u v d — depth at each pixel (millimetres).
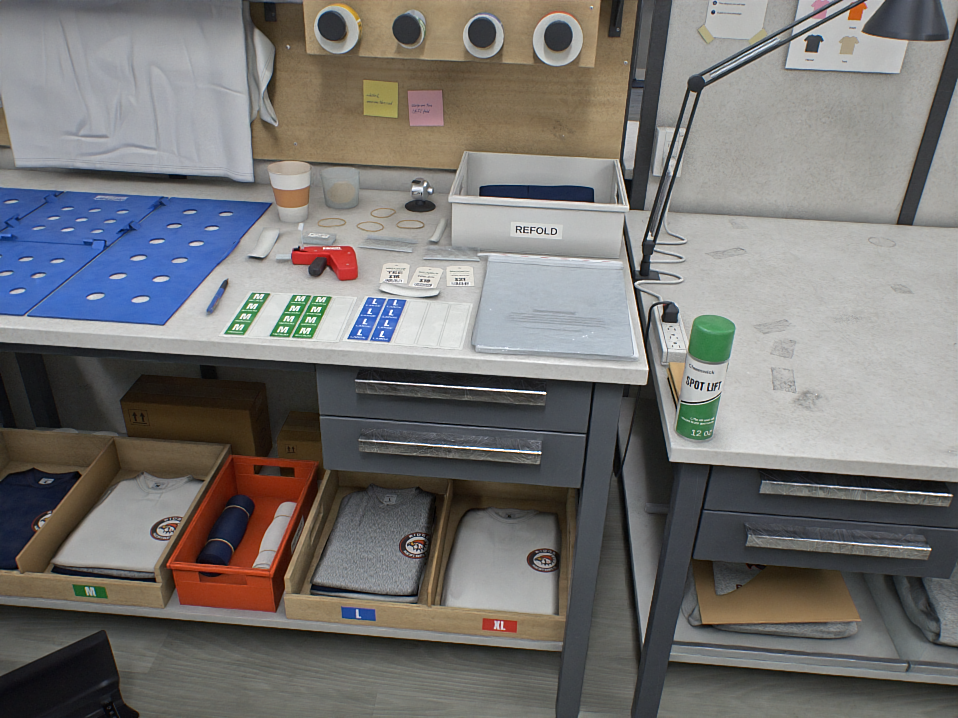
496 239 1617
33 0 1692
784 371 1537
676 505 1414
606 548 2207
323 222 1740
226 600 1715
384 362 1283
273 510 1992
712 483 1385
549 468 1396
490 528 1938
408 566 1767
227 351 1295
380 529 1867
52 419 2270
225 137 1800
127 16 1692
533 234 1605
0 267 1487
